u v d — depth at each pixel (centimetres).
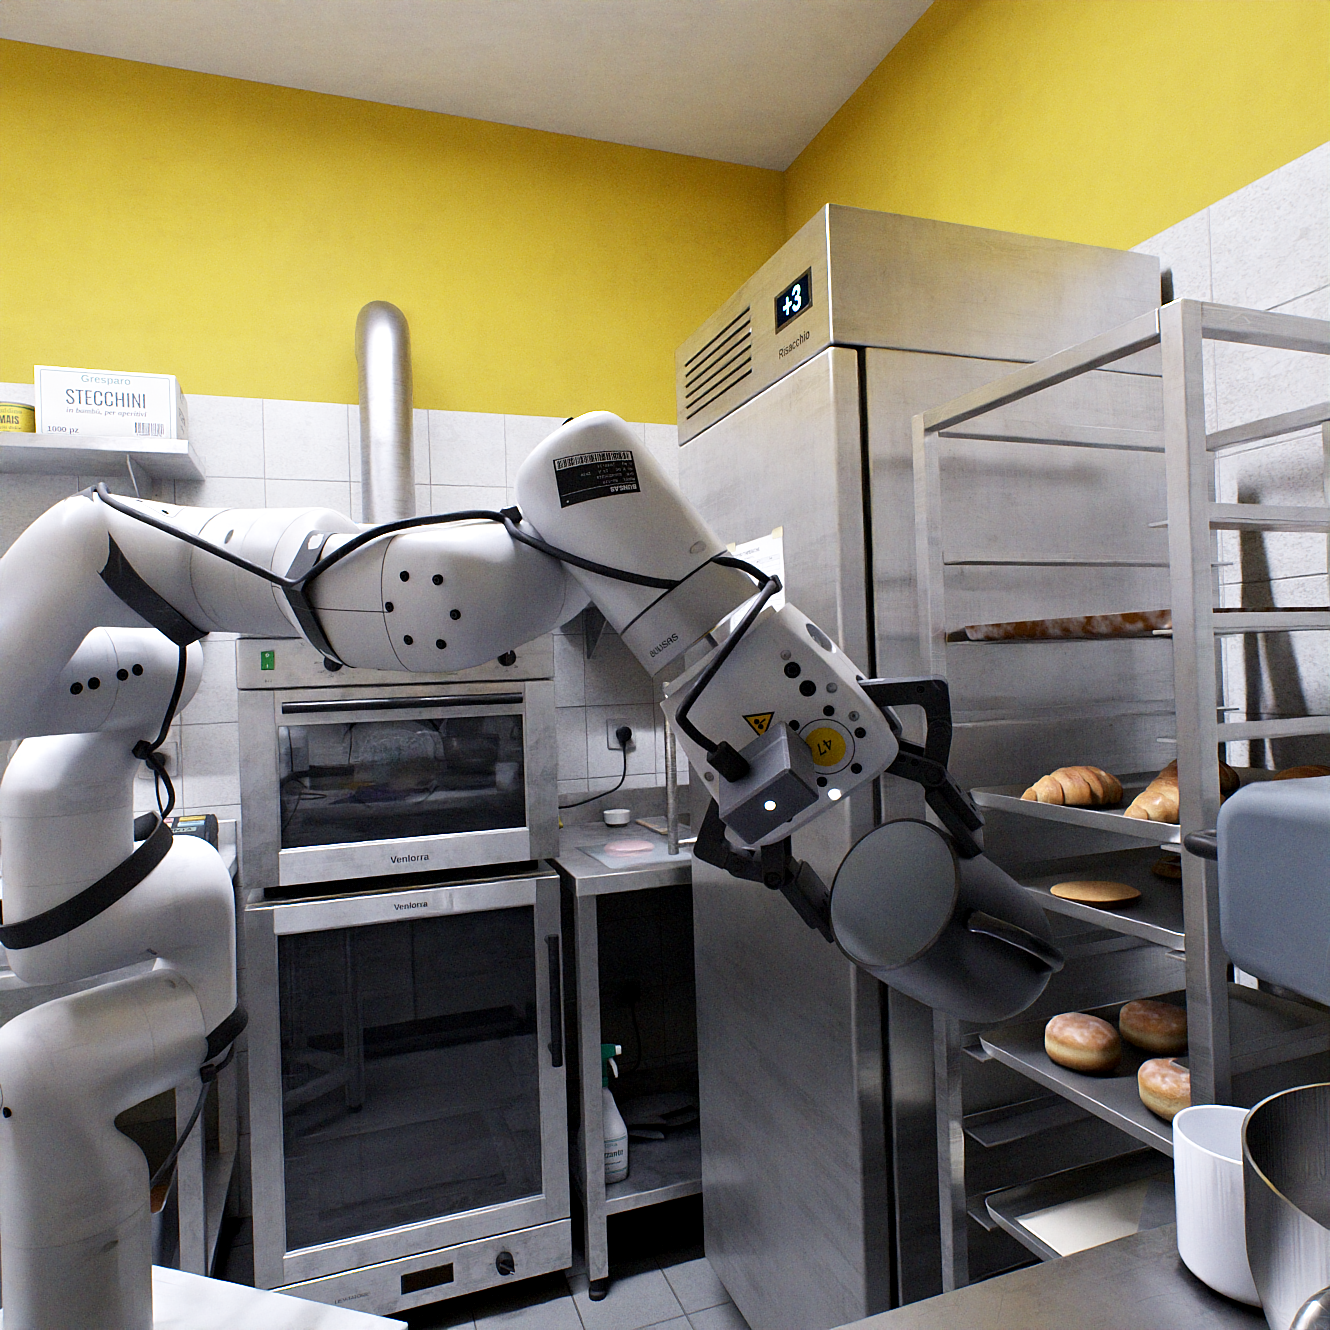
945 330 134.8
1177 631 83.8
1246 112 138.4
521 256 249.6
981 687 135.6
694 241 267.1
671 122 250.8
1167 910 102.8
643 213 261.9
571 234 254.6
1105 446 130.3
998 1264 134.5
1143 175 156.0
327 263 232.6
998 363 137.9
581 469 46.0
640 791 255.0
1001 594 137.2
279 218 229.0
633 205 260.9
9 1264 64.8
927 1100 130.9
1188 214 148.1
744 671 46.6
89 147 215.3
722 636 167.0
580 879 184.8
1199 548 82.6
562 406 252.7
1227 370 141.3
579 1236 209.2
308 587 49.0
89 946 66.3
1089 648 142.7
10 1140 64.1
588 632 250.0
